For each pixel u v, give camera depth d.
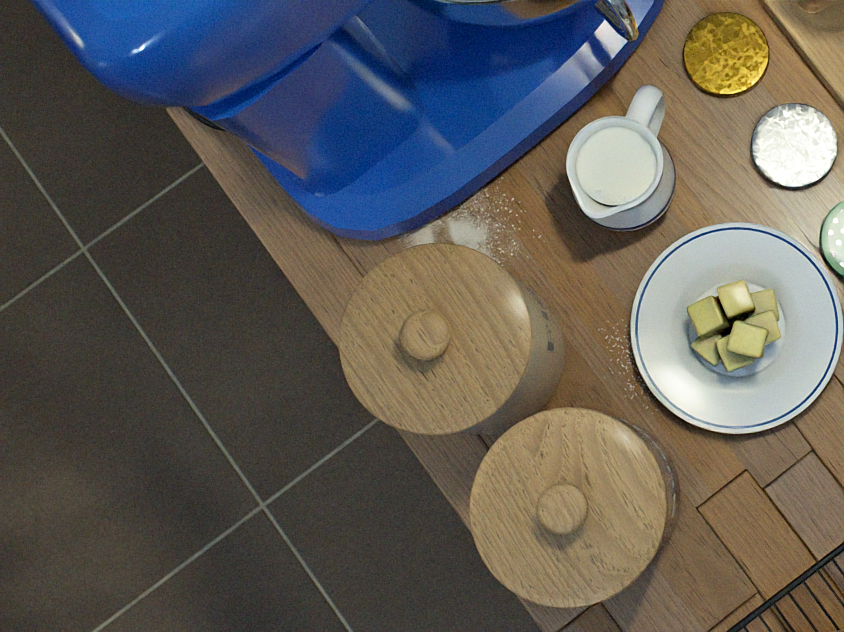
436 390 0.814
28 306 1.911
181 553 1.851
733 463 0.959
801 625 0.940
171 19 0.662
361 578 1.843
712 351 0.948
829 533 0.950
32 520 1.861
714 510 0.954
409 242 0.988
